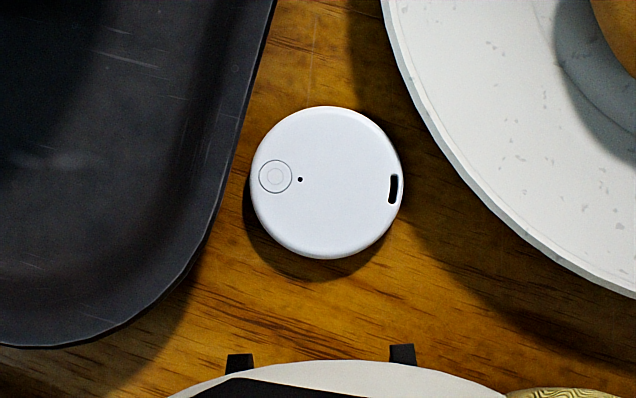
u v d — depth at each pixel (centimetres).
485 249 27.3
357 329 27.3
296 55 27.6
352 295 27.4
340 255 26.7
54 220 27.4
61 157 27.4
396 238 27.4
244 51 25.5
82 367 27.6
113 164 27.4
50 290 26.5
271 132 26.8
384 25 27.6
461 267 27.3
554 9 26.9
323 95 27.6
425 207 27.4
